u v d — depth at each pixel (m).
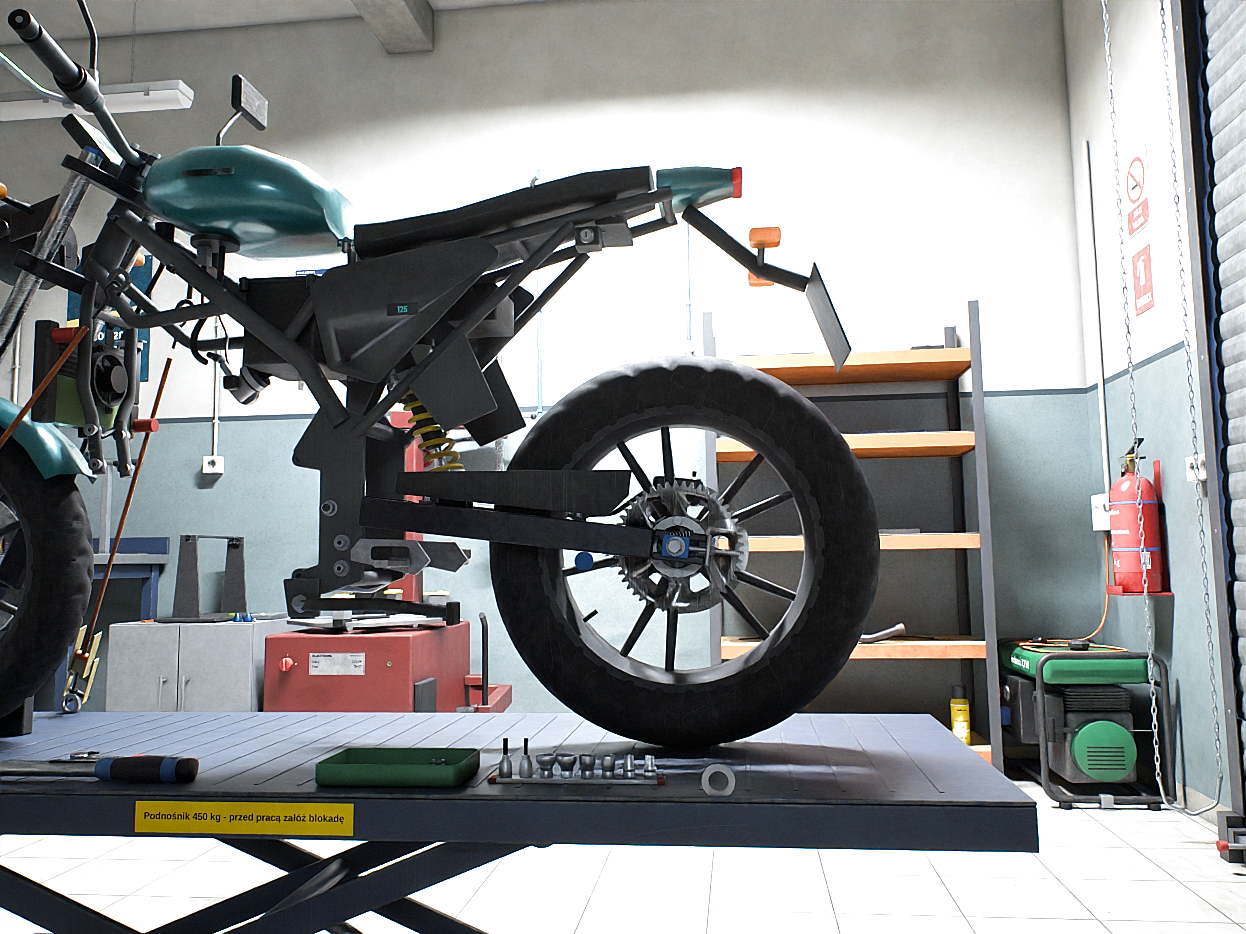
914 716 1.836
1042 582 4.063
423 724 1.829
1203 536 2.976
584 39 4.533
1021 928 2.260
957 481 4.124
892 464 4.181
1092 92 3.964
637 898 2.498
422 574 4.243
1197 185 2.949
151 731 1.797
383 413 1.582
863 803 1.215
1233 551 2.793
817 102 4.377
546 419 1.601
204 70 4.740
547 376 4.392
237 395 1.709
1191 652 3.224
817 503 1.541
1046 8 4.302
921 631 4.099
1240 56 2.741
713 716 1.511
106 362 1.791
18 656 1.671
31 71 4.848
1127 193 3.633
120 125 4.762
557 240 1.593
